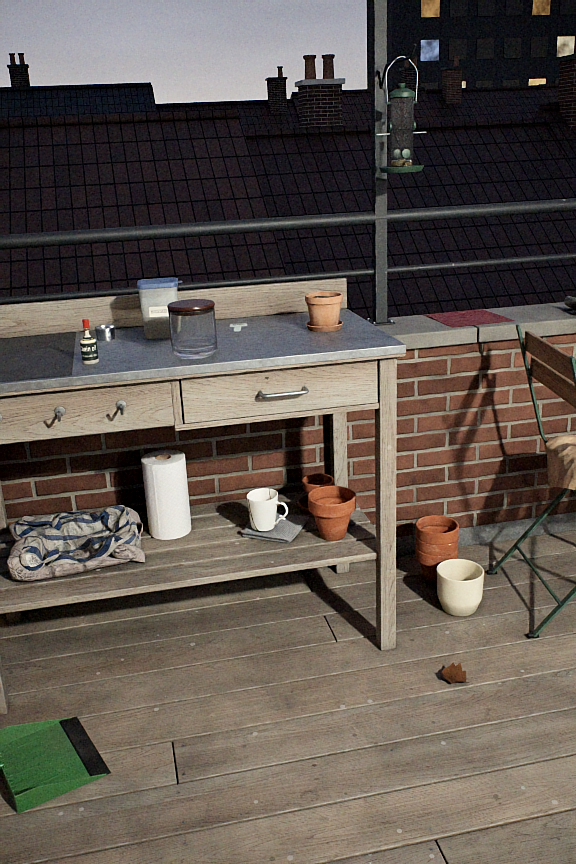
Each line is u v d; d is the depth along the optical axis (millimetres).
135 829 1732
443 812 1738
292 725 2020
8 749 1978
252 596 2606
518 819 1713
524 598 2522
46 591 2097
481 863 1612
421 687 2136
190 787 1839
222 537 2342
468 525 2841
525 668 2192
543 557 2759
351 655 2282
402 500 2753
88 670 2271
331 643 2341
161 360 1953
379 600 2253
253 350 2007
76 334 2279
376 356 1987
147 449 2506
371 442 2659
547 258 2761
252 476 2609
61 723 2054
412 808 1752
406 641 2334
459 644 2309
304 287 2407
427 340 2559
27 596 2077
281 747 1948
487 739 1942
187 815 1762
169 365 1905
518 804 1749
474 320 2679
